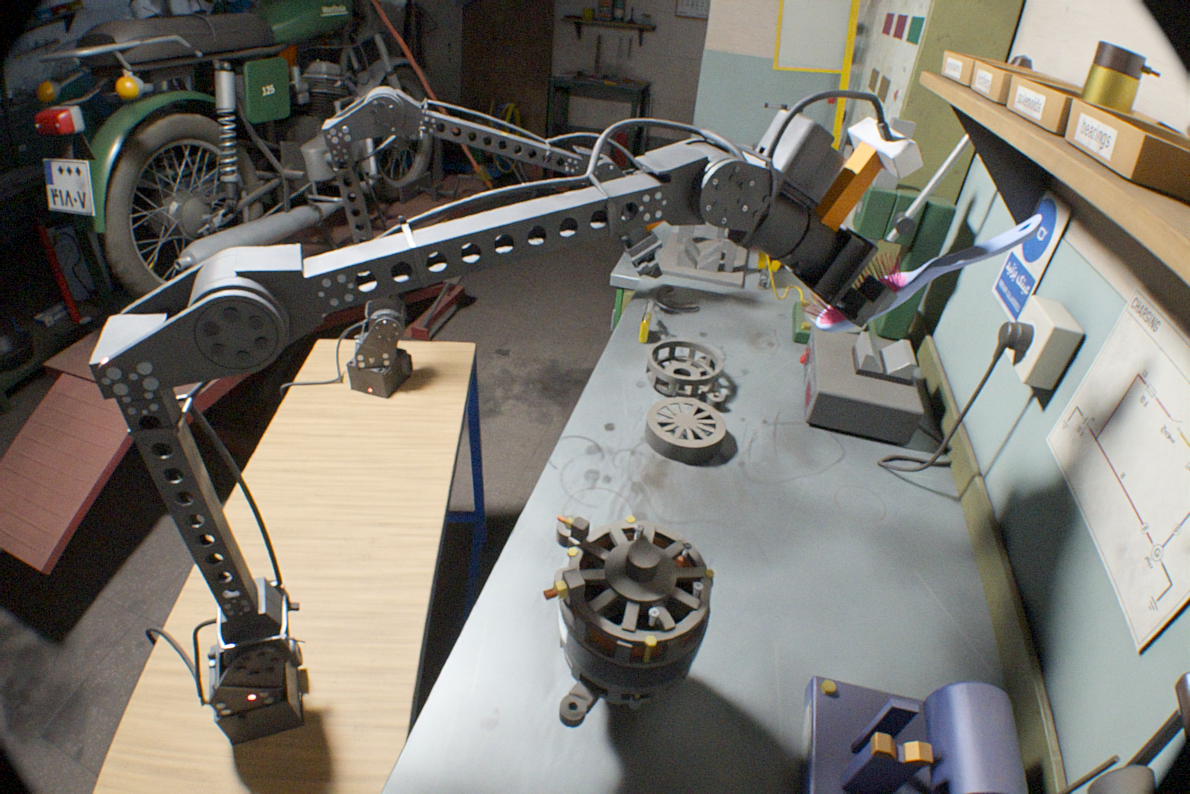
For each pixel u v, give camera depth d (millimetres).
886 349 990
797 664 622
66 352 1625
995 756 438
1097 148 375
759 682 603
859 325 561
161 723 657
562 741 544
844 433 952
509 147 1009
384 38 4690
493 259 458
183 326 369
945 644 647
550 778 516
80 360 1597
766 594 693
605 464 854
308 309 423
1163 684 394
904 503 830
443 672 590
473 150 4385
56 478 1363
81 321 2398
